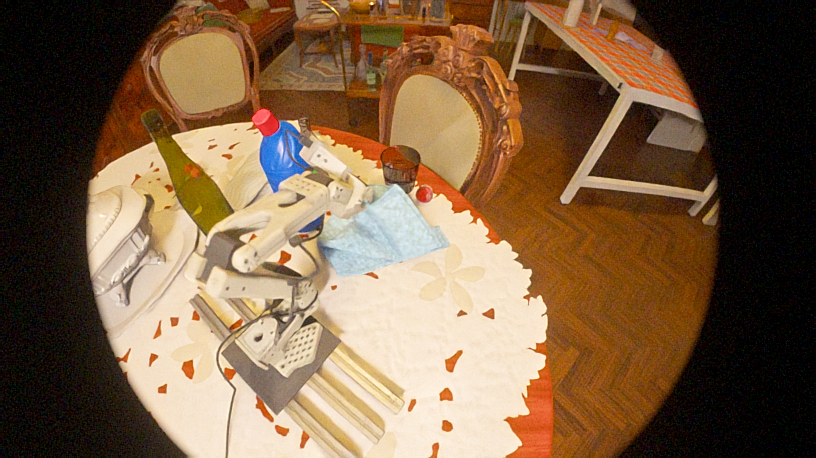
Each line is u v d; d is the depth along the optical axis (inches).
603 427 37.67
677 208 70.09
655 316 49.69
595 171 78.43
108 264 14.86
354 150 30.26
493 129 24.62
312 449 13.56
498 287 20.20
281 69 118.18
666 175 79.69
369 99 100.55
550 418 14.78
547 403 15.30
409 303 19.23
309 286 13.86
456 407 15.20
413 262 21.35
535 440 14.02
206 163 28.39
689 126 82.59
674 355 44.15
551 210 67.50
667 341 46.16
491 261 21.62
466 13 131.88
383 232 21.46
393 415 14.87
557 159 81.14
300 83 108.39
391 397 14.80
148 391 14.29
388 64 32.90
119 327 16.26
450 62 25.88
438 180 27.53
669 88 46.82
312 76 112.84
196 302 17.88
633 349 45.70
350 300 19.24
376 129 87.82
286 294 12.10
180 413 13.87
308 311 16.31
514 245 60.38
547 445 13.83
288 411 14.06
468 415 14.92
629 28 85.65
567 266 57.21
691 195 61.66
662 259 58.69
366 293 19.61
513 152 22.79
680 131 84.97
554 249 59.96
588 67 137.64
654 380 41.64
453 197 26.06
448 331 18.06
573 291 53.46
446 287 20.09
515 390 15.78
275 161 17.26
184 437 12.99
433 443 14.00
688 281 54.72
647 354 44.90
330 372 16.23
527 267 56.88
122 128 64.66
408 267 21.06
